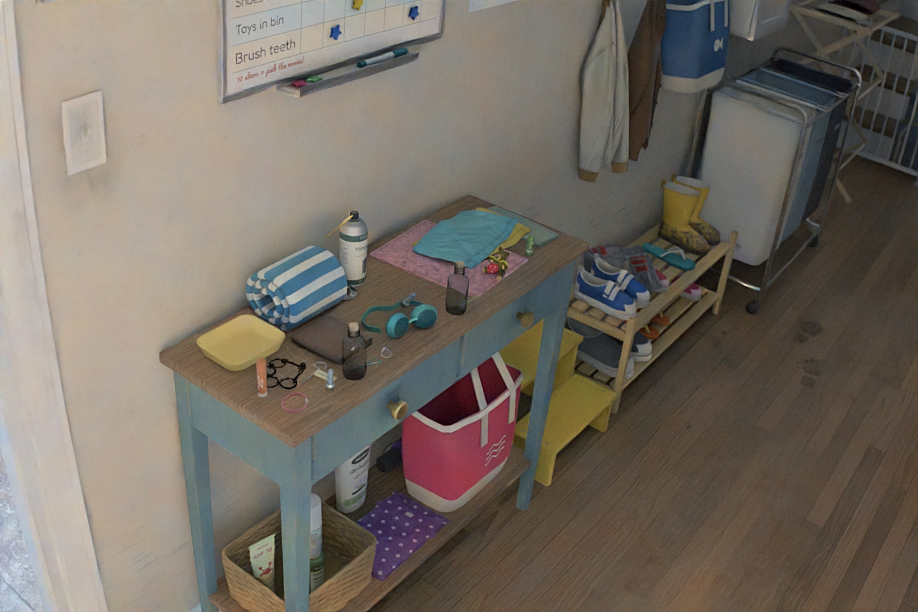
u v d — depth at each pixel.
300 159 1.744
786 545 2.434
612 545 2.397
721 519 2.507
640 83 2.585
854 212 4.340
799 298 3.577
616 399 2.839
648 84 2.603
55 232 1.354
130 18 1.316
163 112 1.438
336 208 1.887
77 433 1.536
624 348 2.750
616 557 2.362
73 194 1.356
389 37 1.798
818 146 3.437
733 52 3.417
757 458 2.738
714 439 2.800
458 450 2.091
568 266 2.083
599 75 2.468
